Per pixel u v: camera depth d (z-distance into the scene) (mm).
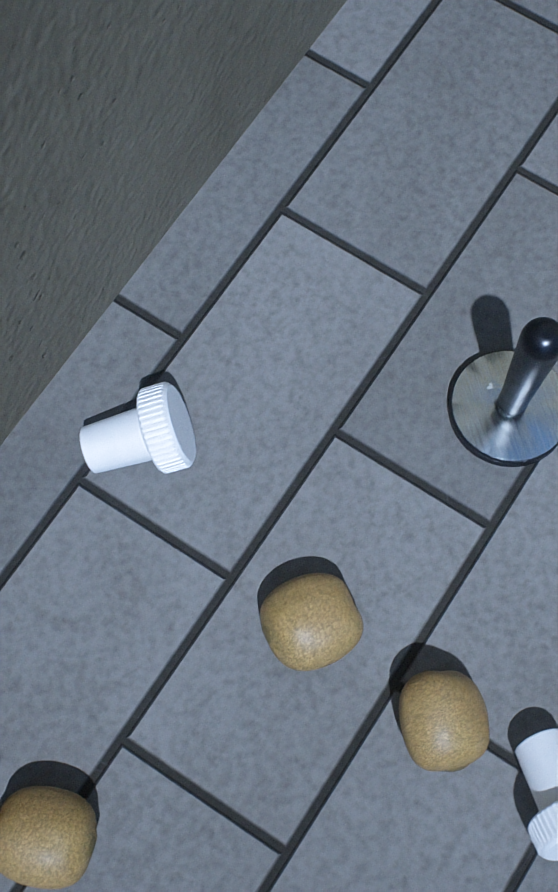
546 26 823
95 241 686
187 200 774
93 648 688
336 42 818
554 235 774
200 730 675
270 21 733
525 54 816
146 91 640
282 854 654
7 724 675
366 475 722
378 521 713
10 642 689
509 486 721
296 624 653
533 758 647
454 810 662
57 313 694
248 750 671
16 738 672
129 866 652
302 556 706
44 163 587
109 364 743
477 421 723
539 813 628
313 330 751
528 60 815
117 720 676
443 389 740
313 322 753
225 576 702
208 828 658
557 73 812
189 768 668
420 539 710
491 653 689
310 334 751
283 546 708
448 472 723
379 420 733
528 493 719
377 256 768
